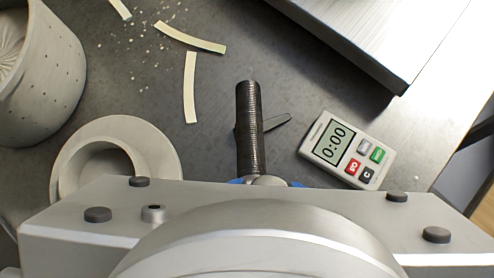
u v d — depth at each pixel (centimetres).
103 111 51.5
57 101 47.4
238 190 10.6
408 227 8.2
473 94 48.0
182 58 52.6
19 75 38.8
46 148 50.8
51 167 50.0
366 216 8.9
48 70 43.8
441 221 8.6
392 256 6.3
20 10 48.2
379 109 48.5
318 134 46.1
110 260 7.0
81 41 54.9
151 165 47.8
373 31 43.8
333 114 48.9
